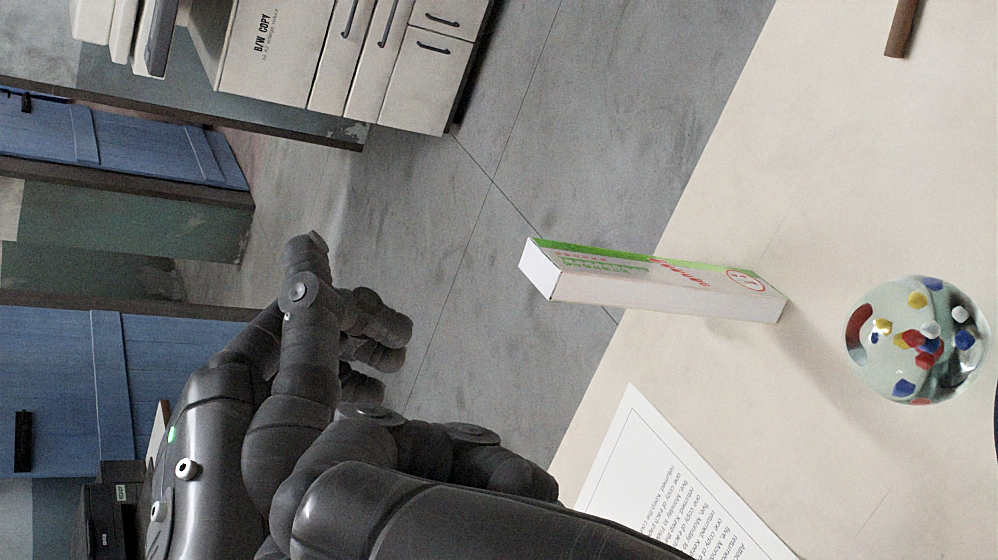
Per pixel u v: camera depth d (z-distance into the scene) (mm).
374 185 3244
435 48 2455
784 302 468
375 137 3280
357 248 3327
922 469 396
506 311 2382
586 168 2133
